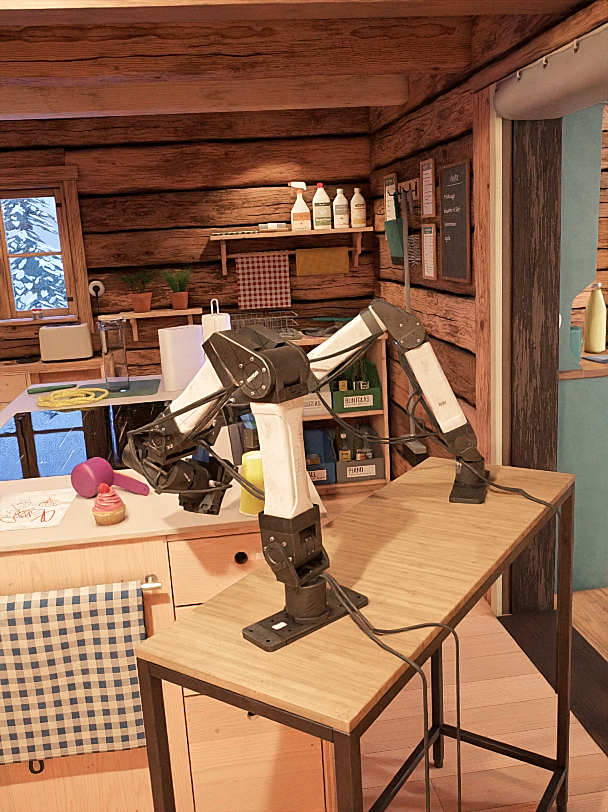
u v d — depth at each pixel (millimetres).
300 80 3381
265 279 4265
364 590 1221
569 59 1933
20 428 2340
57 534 1453
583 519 2963
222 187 4269
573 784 1994
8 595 1417
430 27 2646
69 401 2626
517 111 2339
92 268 4318
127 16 1851
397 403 4177
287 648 1063
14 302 4279
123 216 4204
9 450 2088
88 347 4122
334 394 4175
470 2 1899
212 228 4285
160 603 1495
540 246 2584
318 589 1103
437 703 2035
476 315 2826
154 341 4369
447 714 2310
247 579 1285
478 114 2638
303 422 4597
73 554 1449
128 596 1429
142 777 1570
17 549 1417
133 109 3311
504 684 2444
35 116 3327
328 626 1116
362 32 2615
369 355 4466
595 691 2374
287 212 4323
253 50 2576
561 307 2767
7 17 1804
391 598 1190
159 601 1493
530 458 2746
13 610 1401
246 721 1576
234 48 2568
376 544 1398
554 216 2570
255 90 3365
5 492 1726
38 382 4269
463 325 3000
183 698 1567
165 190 4235
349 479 4292
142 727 1489
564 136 2637
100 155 4122
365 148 4303
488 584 1279
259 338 1108
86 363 4090
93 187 4156
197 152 4186
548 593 2876
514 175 2523
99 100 3285
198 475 1290
